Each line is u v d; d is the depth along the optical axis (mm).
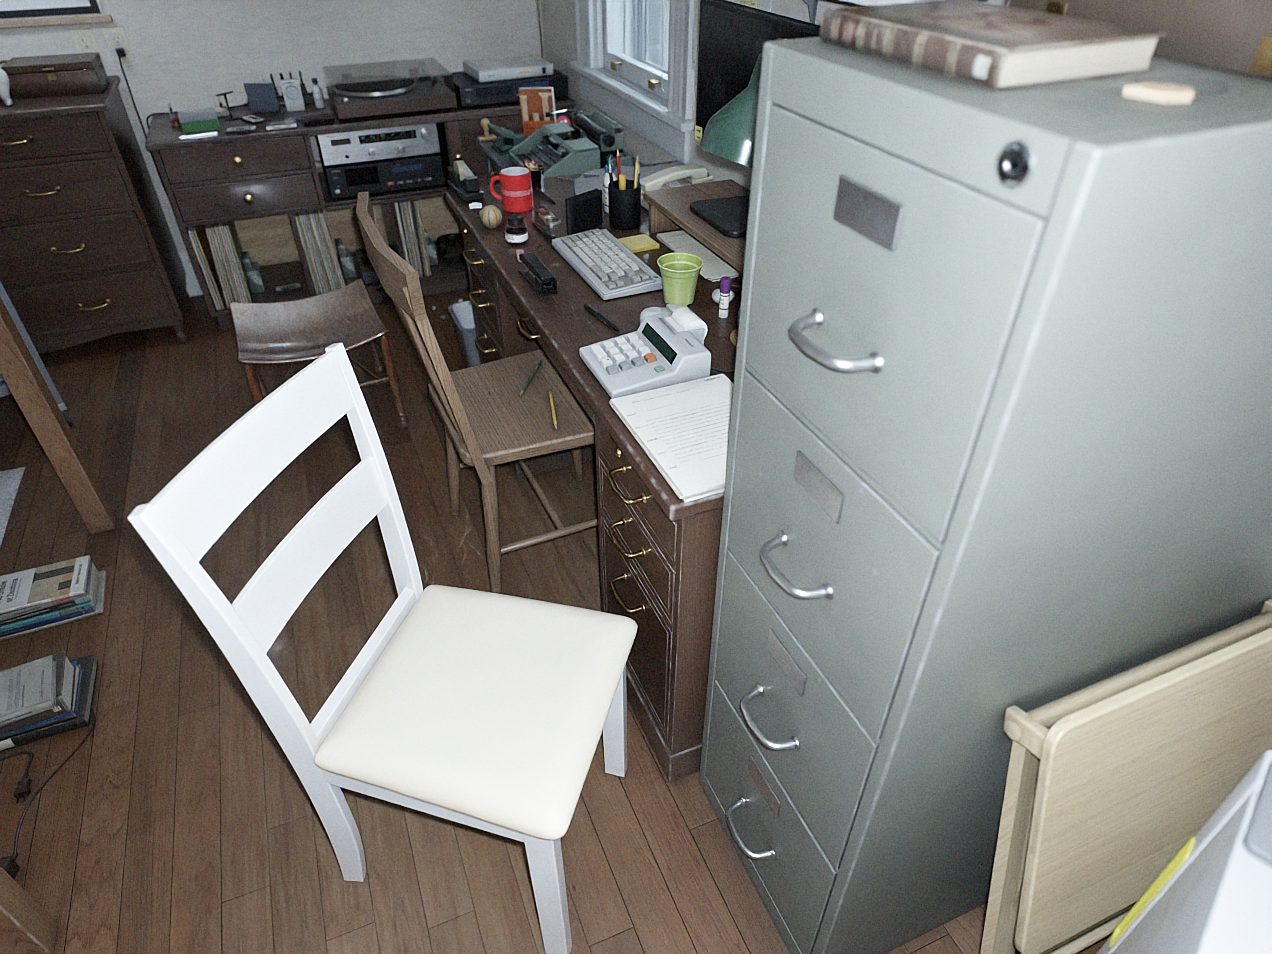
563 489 2349
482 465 1689
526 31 3342
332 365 1162
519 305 1834
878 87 654
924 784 976
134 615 1964
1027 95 601
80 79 2616
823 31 771
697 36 2181
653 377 1350
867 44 721
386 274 1464
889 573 806
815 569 946
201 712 1739
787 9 1801
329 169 2958
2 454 2504
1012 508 689
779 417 938
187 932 1381
